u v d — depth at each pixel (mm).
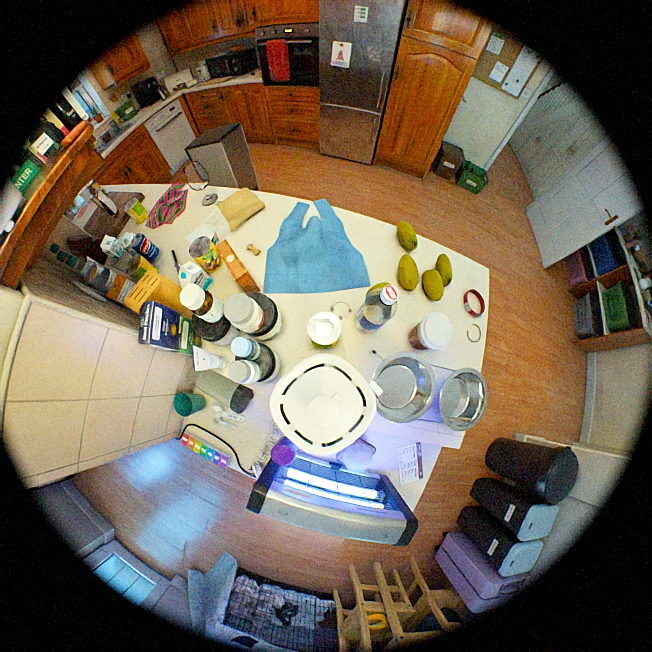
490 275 1642
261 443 586
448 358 559
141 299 379
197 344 542
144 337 343
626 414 697
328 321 484
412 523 295
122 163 1260
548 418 1249
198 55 1187
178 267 625
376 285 568
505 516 699
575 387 1306
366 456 459
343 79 1094
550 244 1561
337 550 1036
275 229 669
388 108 1287
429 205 1842
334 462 551
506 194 2007
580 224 1107
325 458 575
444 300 606
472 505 1092
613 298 987
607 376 1046
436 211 1823
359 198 1836
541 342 1461
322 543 1059
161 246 666
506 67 677
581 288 1445
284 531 1090
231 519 1103
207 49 1127
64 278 355
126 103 1084
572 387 1310
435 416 515
